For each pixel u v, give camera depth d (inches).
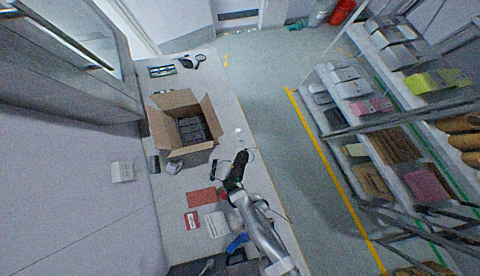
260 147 63.47
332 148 59.27
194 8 60.58
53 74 12.42
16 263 11.20
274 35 81.67
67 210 15.33
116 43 24.26
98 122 21.93
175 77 36.51
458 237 35.49
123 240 19.99
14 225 11.75
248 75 73.89
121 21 54.98
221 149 31.54
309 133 65.61
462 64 61.86
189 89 24.47
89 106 17.28
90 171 19.08
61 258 13.62
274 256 10.72
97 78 17.15
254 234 12.09
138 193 25.69
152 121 22.29
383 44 32.75
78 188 17.05
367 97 48.21
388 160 41.76
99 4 48.46
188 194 28.47
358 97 48.16
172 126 28.84
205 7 62.41
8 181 12.26
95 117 20.22
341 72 48.07
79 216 16.15
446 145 27.72
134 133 30.67
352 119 45.88
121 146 25.85
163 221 27.49
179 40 70.02
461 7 57.25
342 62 49.23
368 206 55.67
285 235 27.15
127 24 56.00
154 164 28.49
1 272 10.46
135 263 20.45
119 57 23.58
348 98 47.99
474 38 55.77
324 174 60.66
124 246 19.82
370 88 46.50
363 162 57.66
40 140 15.28
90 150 20.11
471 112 27.75
